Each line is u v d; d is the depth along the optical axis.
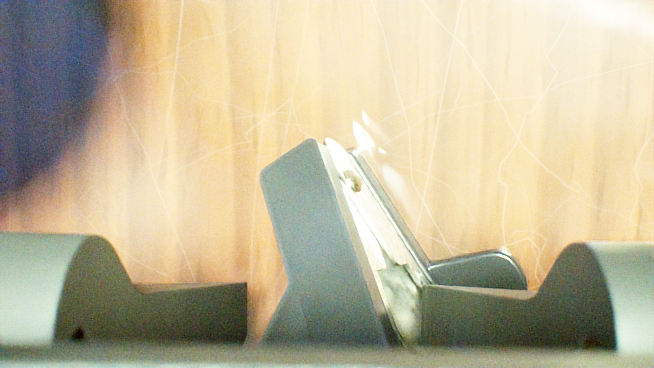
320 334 0.123
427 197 0.152
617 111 0.138
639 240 0.142
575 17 0.136
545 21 0.138
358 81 0.150
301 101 0.154
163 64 0.161
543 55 0.139
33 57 0.170
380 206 0.149
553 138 0.142
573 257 0.073
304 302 0.126
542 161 0.144
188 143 0.164
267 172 0.140
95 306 0.074
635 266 0.068
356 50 0.149
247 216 0.164
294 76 0.154
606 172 0.141
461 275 0.151
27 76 0.171
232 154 0.161
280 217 0.135
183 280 0.172
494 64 0.142
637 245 0.071
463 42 0.143
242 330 0.138
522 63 0.141
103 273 0.075
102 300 0.075
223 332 0.124
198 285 0.116
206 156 0.163
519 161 0.145
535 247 0.148
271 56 0.154
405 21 0.145
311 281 0.127
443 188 0.150
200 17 0.156
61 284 0.067
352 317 0.120
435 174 0.150
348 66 0.150
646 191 0.140
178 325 0.100
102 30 0.163
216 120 0.161
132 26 0.161
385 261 0.151
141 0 0.159
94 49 0.165
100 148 0.170
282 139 0.157
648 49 0.134
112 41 0.163
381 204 0.149
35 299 0.066
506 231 0.149
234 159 0.162
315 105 0.154
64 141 0.172
